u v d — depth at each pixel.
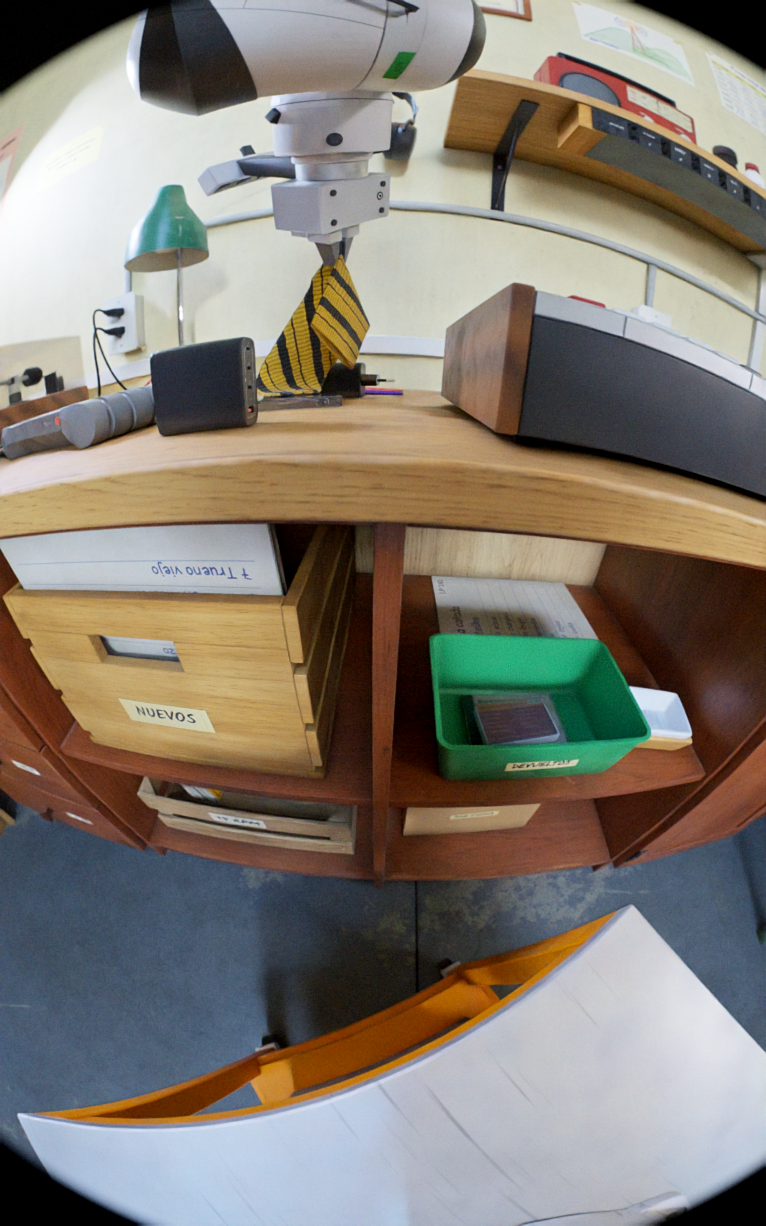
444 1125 0.064
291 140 0.115
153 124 0.195
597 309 0.135
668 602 0.569
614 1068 0.076
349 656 0.619
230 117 0.233
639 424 0.170
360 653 0.626
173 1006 0.398
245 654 0.314
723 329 0.462
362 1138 0.057
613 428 0.173
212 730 0.385
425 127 0.288
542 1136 0.051
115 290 0.439
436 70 0.051
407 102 0.231
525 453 0.180
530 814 0.671
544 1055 0.090
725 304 0.425
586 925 0.182
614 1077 0.071
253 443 0.173
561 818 0.721
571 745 0.374
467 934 0.593
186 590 0.291
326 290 0.237
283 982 0.491
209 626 0.295
